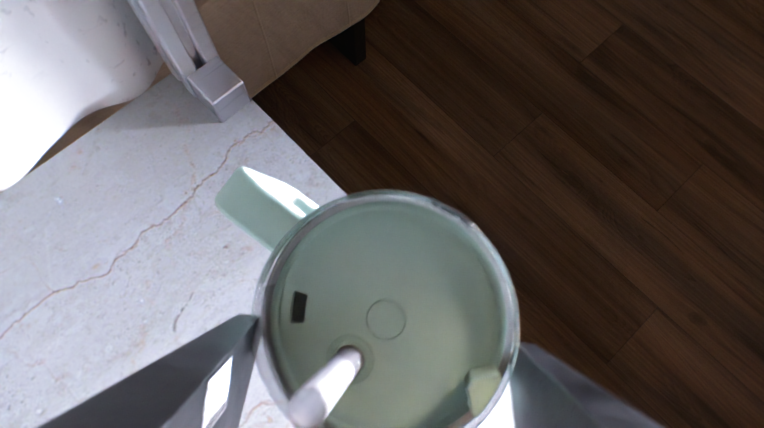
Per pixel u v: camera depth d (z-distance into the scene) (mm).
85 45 475
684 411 1269
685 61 1583
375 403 170
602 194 1443
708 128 1513
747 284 1370
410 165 1462
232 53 1117
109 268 500
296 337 174
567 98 1537
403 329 172
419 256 172
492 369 161
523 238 1400
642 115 1523
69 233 510
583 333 1324
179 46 492
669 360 1306
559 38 1602
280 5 1116
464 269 170
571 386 136
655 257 1389
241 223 193
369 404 170
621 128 1508
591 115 1520
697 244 1403
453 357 169
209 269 501
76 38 465
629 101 1537
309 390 172
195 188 526
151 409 96
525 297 1350
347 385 171
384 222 174
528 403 157
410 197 175
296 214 191
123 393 102
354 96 1529
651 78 1563
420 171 1457
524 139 1493
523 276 1367
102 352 475
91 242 507
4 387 465
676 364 1304
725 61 1584
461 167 1462
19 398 462
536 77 1558
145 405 98
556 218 1419
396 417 169
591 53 1588
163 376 112
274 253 164
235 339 143
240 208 193
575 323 1331
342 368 175
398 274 172
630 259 1386
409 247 172
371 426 170
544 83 1552
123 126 547
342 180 1445
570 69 1568
